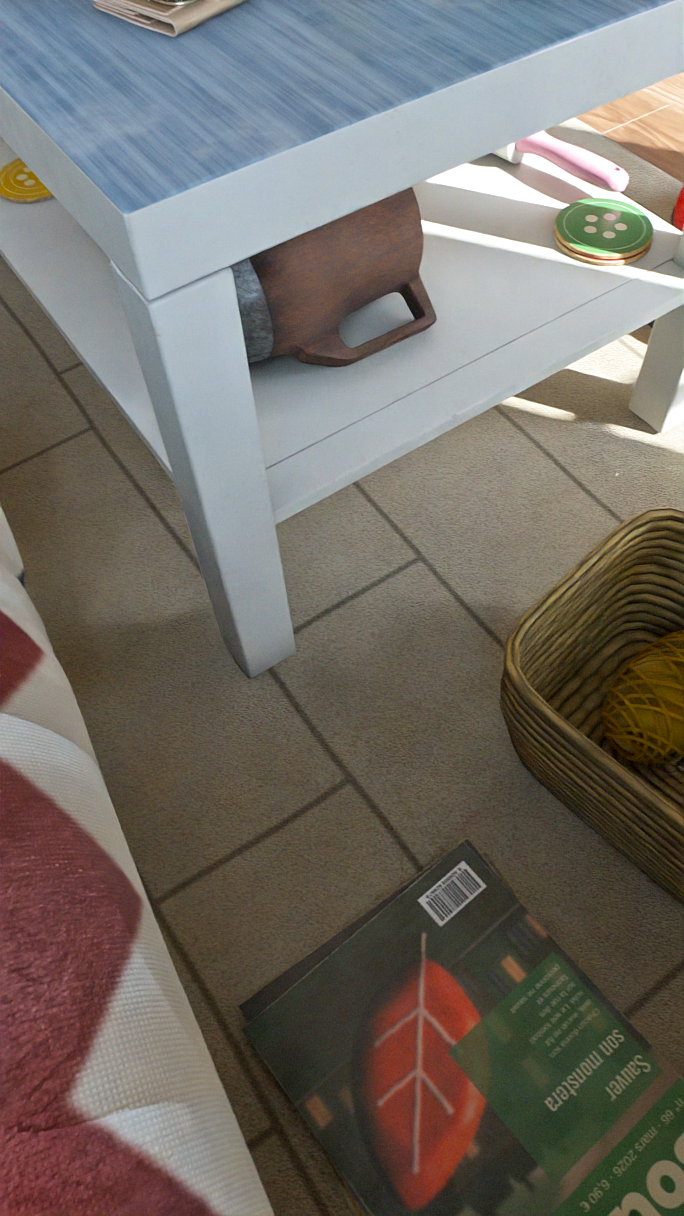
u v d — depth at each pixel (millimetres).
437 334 732
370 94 442
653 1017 606
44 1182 170
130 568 844
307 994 611
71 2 522
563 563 823
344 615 803
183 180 405
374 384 702
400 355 719
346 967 620
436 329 735
